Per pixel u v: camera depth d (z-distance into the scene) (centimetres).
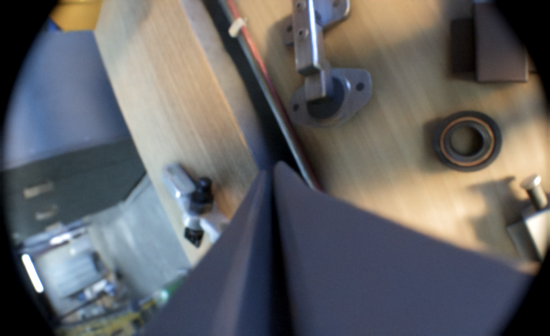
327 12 14.3
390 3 12.8
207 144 24.6
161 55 25.3
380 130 15.5
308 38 13.8
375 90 15.0
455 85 12.2
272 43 18.6
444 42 11.8
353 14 14.3
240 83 23.0
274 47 18.6
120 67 33.1
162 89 27.1
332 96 14.6
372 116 15.6
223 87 21.3
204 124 23.9
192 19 21.4
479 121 11.5
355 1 13.9
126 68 31.8
